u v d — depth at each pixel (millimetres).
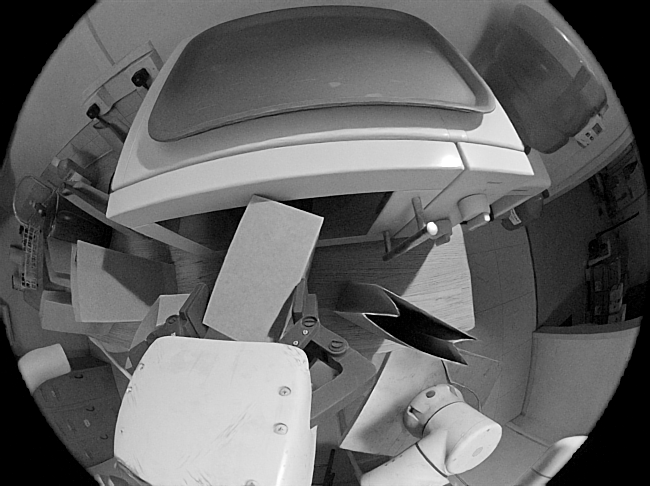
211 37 210
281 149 165
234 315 156
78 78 164
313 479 968
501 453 644
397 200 225
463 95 178
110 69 222
